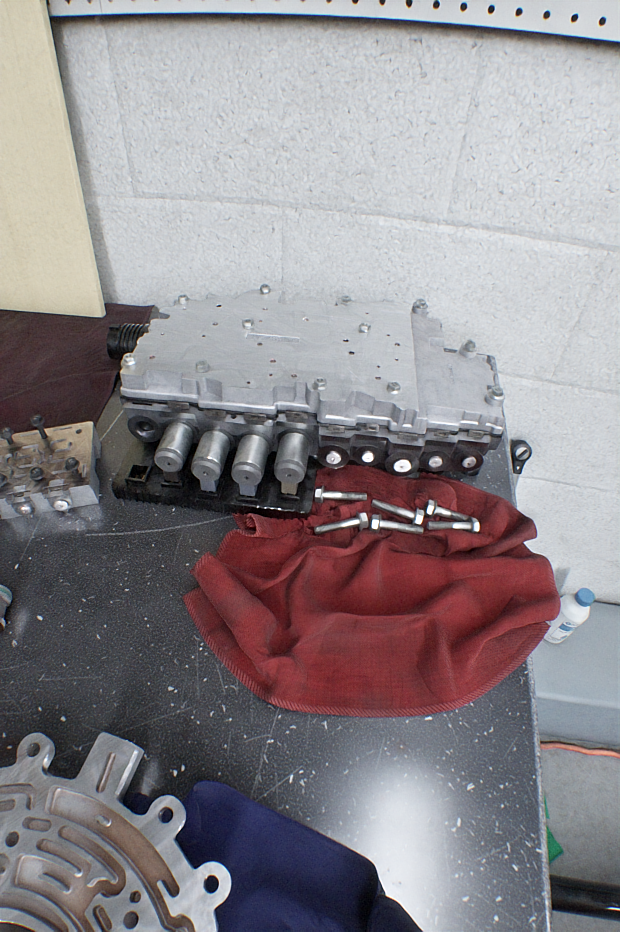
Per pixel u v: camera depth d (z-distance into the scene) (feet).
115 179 1.947
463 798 0.967
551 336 2.080
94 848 0.815
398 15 1.336
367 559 1.300
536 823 0.932
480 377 1.481
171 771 0.996
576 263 1.825
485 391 1.434
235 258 2.127
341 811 0.952
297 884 0.852
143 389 1.448
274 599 1.282
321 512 1.455
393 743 1.046
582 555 3.139
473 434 1.393
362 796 0.972
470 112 1.540
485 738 1.050
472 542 1.358
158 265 2.221
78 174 1.806
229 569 1.261
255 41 1.503
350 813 0.950
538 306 1.994
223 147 1.781
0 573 1.307
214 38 1.516
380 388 1.389
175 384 1.455
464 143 1.614
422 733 1.060
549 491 2.775
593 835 3.123
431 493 1.486
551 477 2.692
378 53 1.466
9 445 1.502
